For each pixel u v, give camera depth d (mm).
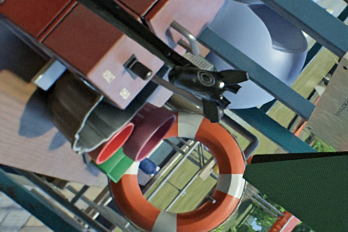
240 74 491
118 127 1352
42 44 852
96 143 1306
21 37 955
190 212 3139
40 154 1390
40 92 1168
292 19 1071
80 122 1138
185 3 916
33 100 1167
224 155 3153
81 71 838
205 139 3162
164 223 3098
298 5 1059
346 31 1055
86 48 842
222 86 498
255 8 2256
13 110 1126
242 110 3199
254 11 2246
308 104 1708
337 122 1451
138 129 1491
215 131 3162
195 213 3127
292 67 2174
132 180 3122
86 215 3204
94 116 1336
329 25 1056
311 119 1607
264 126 3192
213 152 3175
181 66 488
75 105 1136
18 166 1331
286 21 2333
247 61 1719
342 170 86
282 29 2255
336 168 87
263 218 44317
